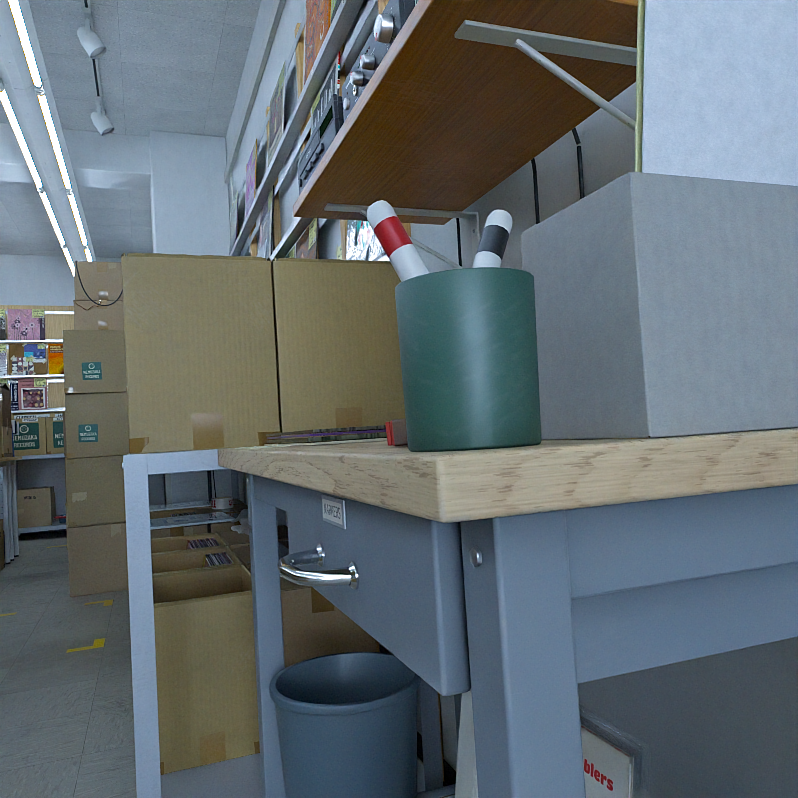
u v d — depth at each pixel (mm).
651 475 315
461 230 1278
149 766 1086
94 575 3641
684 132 346
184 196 4250
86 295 3735
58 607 3381
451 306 320
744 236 356
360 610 495
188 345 1156
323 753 901
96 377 3696
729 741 732
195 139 4294
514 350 323
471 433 317
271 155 2672
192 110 3996
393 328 1287
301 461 521
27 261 6694
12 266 6646
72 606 3383
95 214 5658
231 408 1175
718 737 746
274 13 2666
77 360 3667
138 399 1124
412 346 333
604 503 306
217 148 4338
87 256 5615
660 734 832
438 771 1251
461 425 318
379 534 447
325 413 1232
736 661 719
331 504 553
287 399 1209
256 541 1066
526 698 319
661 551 360
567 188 961
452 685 363
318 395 1229
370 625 474
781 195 366
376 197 1105
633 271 333
